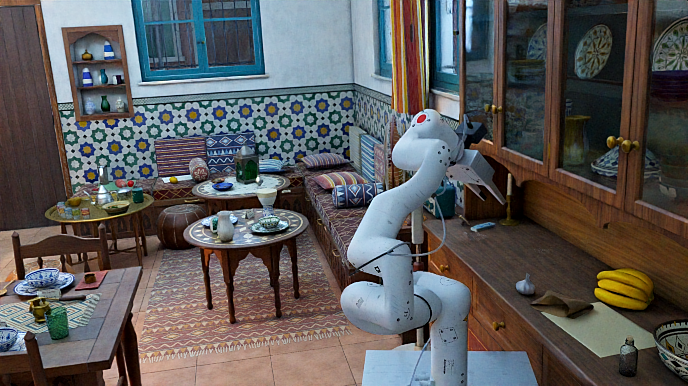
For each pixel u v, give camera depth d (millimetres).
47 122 5828
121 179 5723
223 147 6077
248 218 4077
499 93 2230
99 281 2627
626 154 1541
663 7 1408
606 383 1480
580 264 2200
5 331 2105
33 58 5673
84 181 6018
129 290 2535
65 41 5673
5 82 5677
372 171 5309
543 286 2035
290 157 6349
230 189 4883
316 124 6318
